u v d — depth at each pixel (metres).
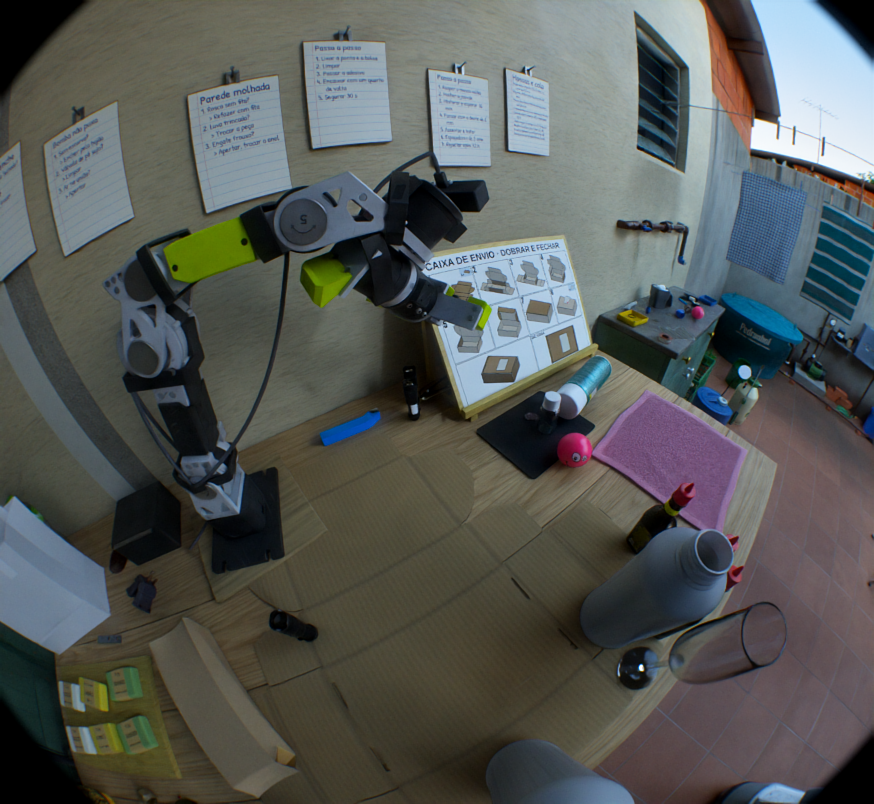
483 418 0.601
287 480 0.480
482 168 0.531
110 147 0.156
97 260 0.235
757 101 1.093
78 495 0.329
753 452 0.467
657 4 0.325
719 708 0.471
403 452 0.541
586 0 0.305
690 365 1.261
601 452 0.509
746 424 1.611
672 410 0.583
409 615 0.323
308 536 0.400
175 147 0.230
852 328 1.319
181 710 0.140
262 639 0.279
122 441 0.378
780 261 1.170
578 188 0.697
